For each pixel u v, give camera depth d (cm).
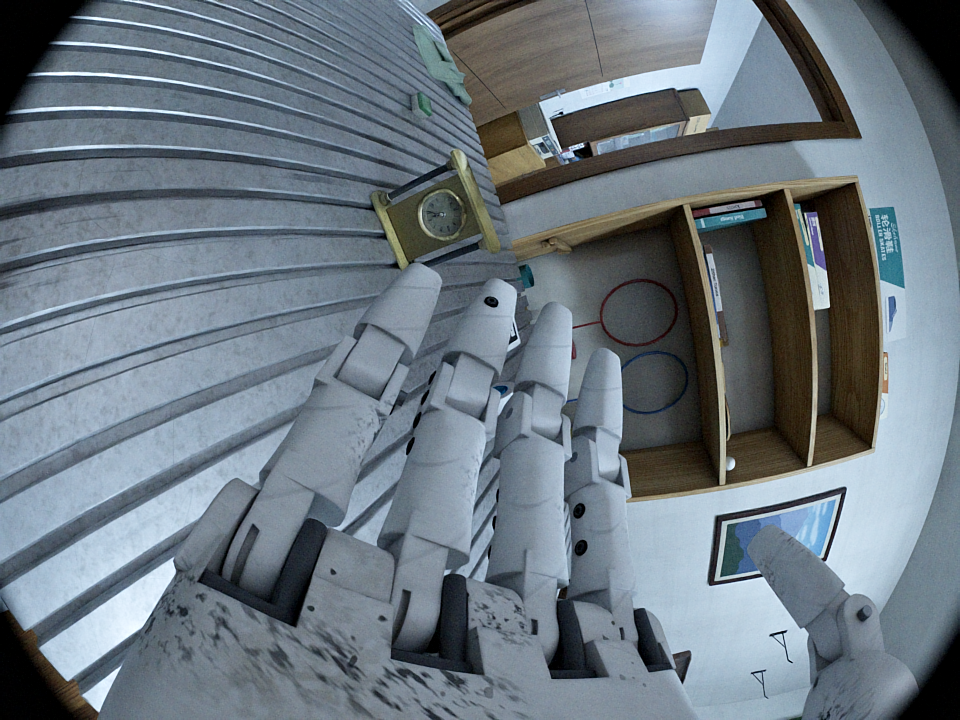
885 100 33.4
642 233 92.8
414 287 7.2
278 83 20.2
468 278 48.9
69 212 6.9
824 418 75.5
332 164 26.6
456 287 47.7
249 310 18.7
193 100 12.9
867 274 46.4
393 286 7.1
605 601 5.0
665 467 92.7
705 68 155.0
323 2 23.4
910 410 58.3
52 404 6.6
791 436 72.5
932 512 48.4
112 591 7.0
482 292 8.7
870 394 51.8
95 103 6.1
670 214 73.2
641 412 102.7
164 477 12.5
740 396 91.1
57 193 5.9
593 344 108.0
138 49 7.2
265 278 21.1
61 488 6.2
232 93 16.0
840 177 41.6
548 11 95.0
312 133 24.2
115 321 10.3
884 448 66.5
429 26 53.7
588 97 208.0
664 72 168.2
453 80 54.3
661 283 94.4
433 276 7.7
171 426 12.9
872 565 69.6
